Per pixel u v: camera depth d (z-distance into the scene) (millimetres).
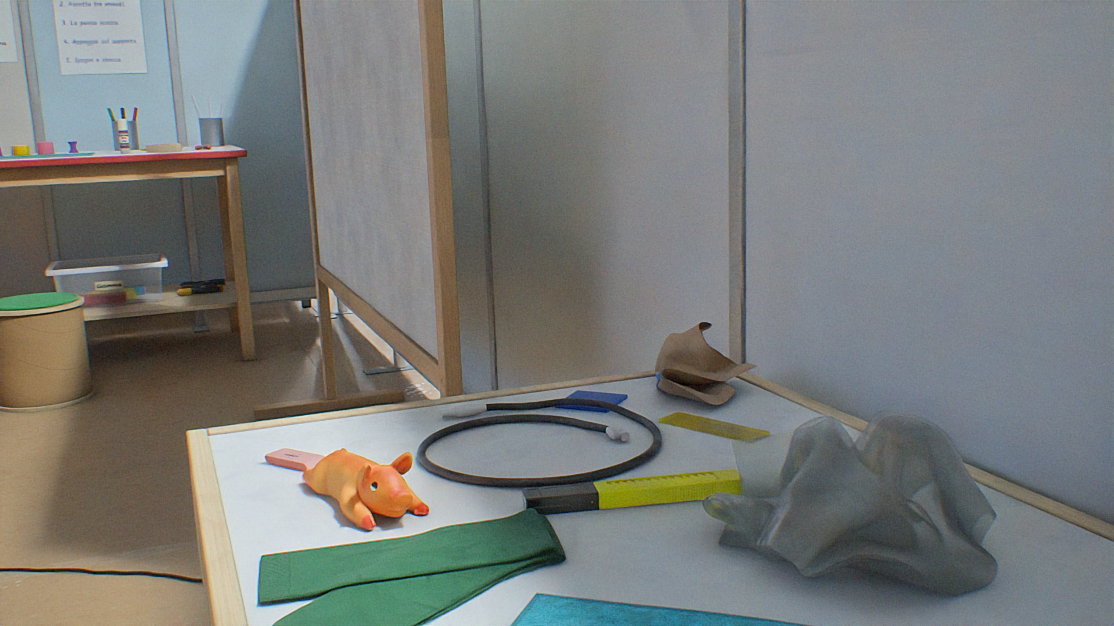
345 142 2393
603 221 1767
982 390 982
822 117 1170
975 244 971
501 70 2181
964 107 967
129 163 3449
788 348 1280
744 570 728
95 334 4221
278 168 4299
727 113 1358
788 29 1214
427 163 1670
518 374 2279
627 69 1622
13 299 3218
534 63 1997
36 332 3099
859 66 1101
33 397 3126
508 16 2108
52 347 3129
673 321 1561
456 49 2471
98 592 1918
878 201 1094
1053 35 865
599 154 1754
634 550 767
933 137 1009
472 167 2445
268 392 3253
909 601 676
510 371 2330
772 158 1271
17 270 4021
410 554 752
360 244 2345
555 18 1876
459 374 1714
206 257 4257
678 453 973
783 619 658
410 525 827
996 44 923
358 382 3335
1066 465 898
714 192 1410
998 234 944
